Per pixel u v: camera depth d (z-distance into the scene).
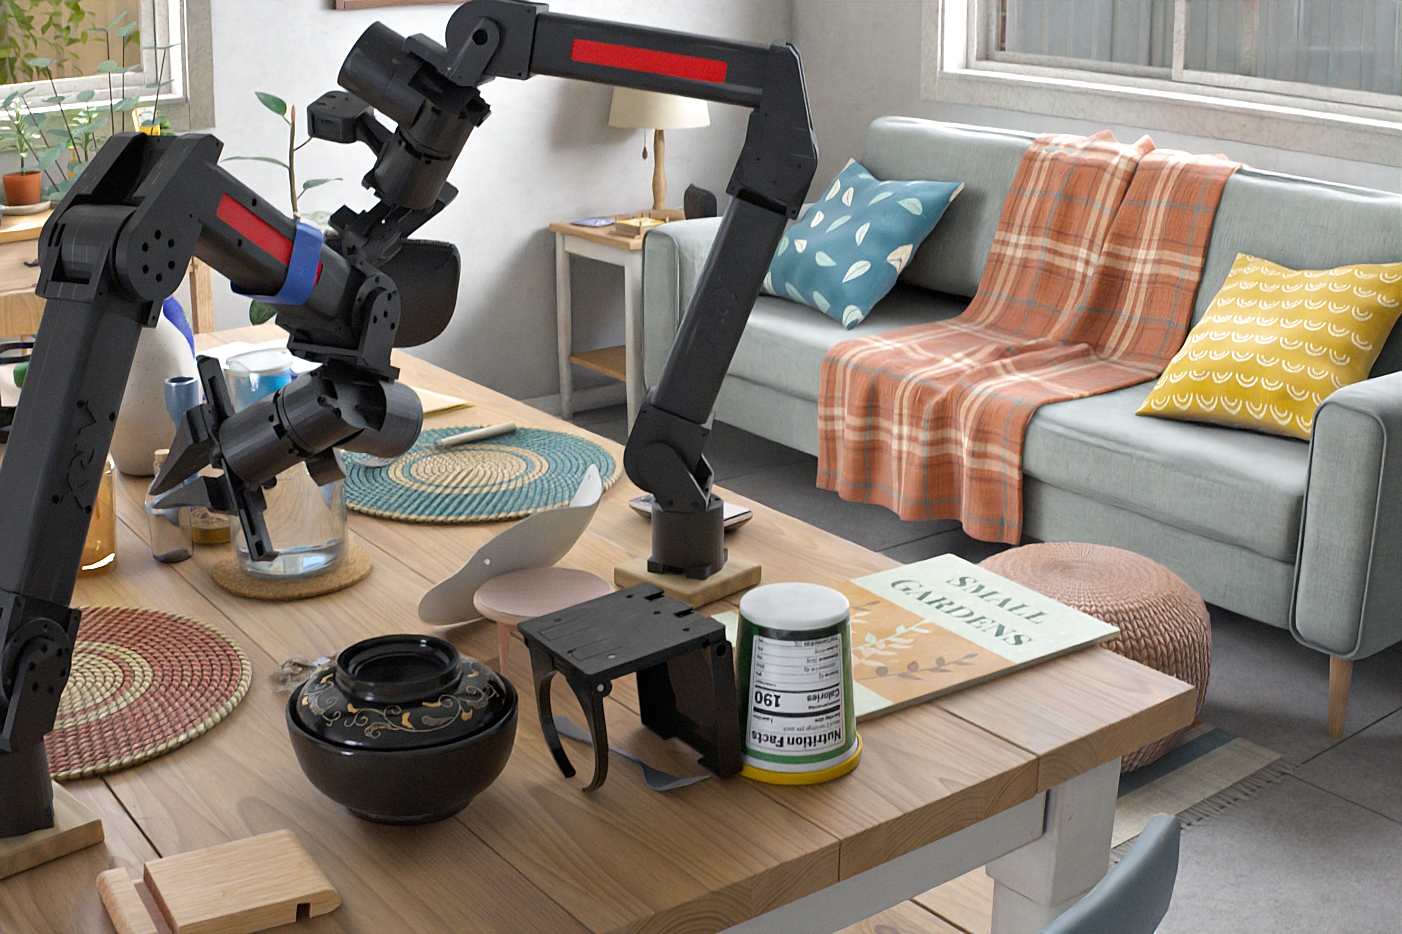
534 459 1.745
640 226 4.212
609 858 0.994
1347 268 3.015
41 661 0.949
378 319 1.219
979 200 3.878
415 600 1.386
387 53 1.288
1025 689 1.224
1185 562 2.934
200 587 1.405
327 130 1.347
